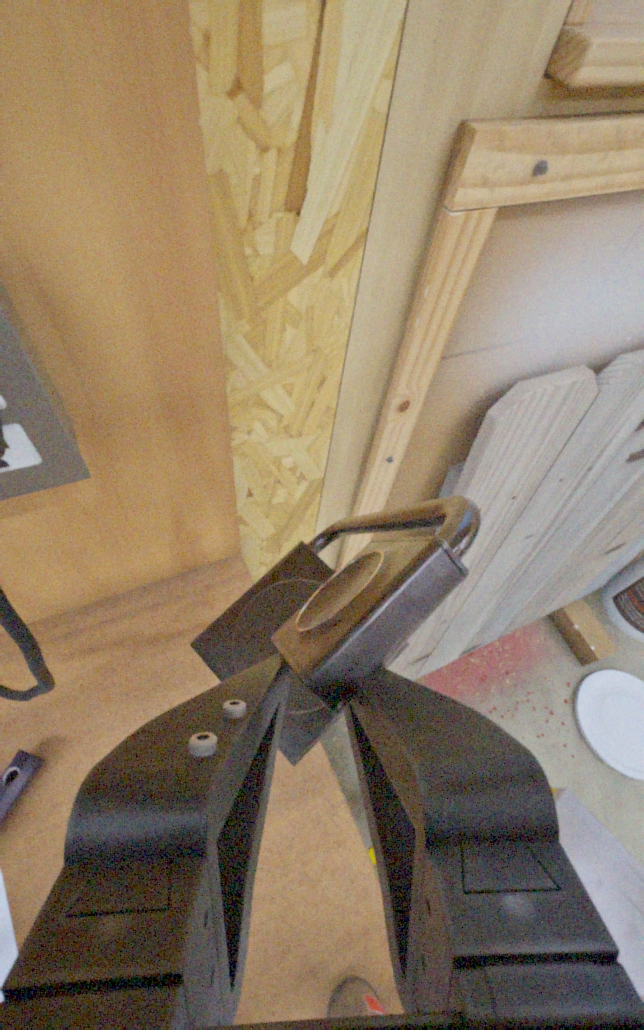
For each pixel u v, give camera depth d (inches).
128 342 10.26
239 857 3.51
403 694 3.78
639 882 18.21
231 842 3.60
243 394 13.94
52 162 7.36
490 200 11.47
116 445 12.48
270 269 11.08
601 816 48.50
